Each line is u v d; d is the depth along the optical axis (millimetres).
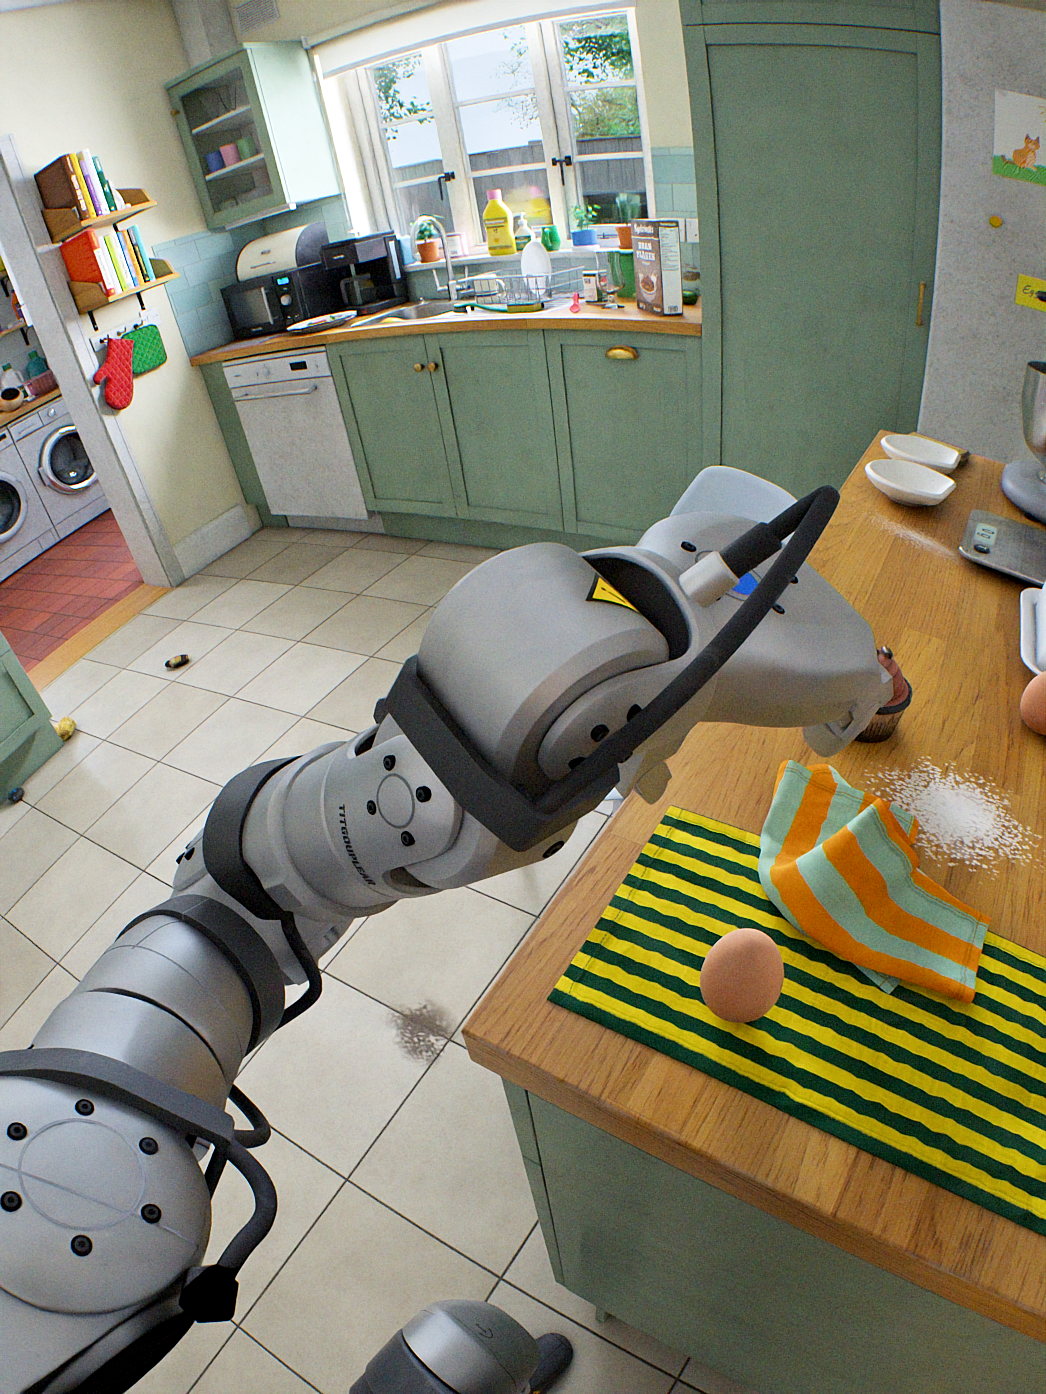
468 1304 565
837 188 991
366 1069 1435
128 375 2177
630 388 1759
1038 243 807
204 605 2733
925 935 386
